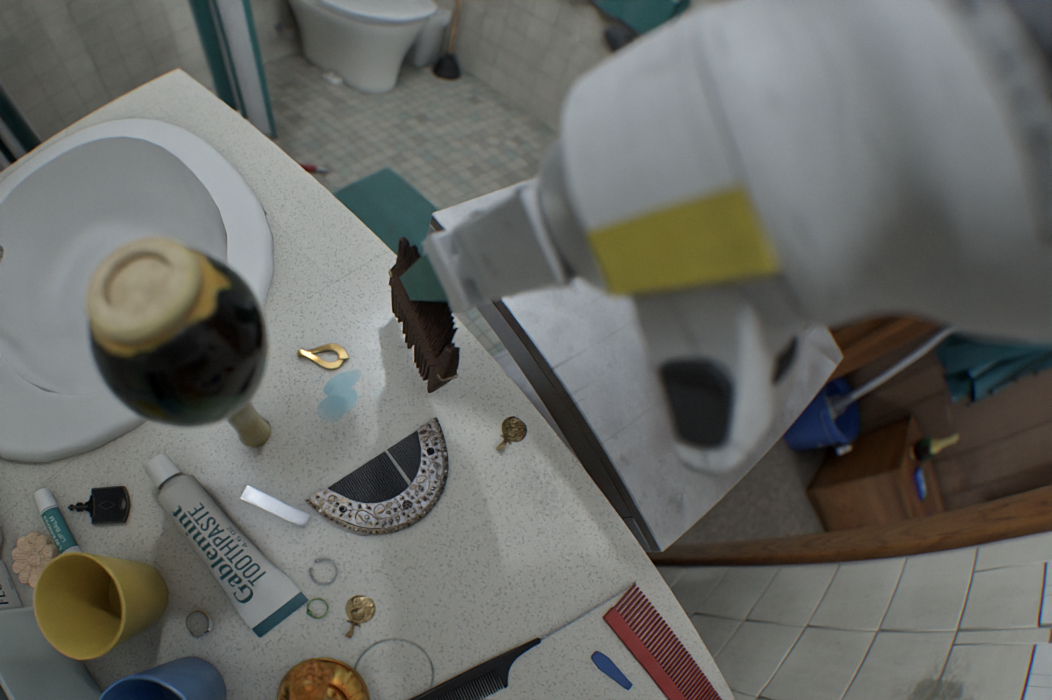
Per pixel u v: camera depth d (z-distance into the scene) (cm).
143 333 13.7
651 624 29.5
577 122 8.6
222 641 30.5
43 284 50.9
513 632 30.2
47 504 31.6
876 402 85.3
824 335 36.8
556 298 37.6
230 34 87.5
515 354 40.8
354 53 134.9
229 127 43.4
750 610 43.4
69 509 33.1
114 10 103.2
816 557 37.9
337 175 142.0
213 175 39.8
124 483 33.5
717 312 8.0
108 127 43.1
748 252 6.2
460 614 30.7
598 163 8.3
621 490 34.2
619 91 7.2
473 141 146.5
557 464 33.2
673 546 75.0
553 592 30.8
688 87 5.4
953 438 48.6
